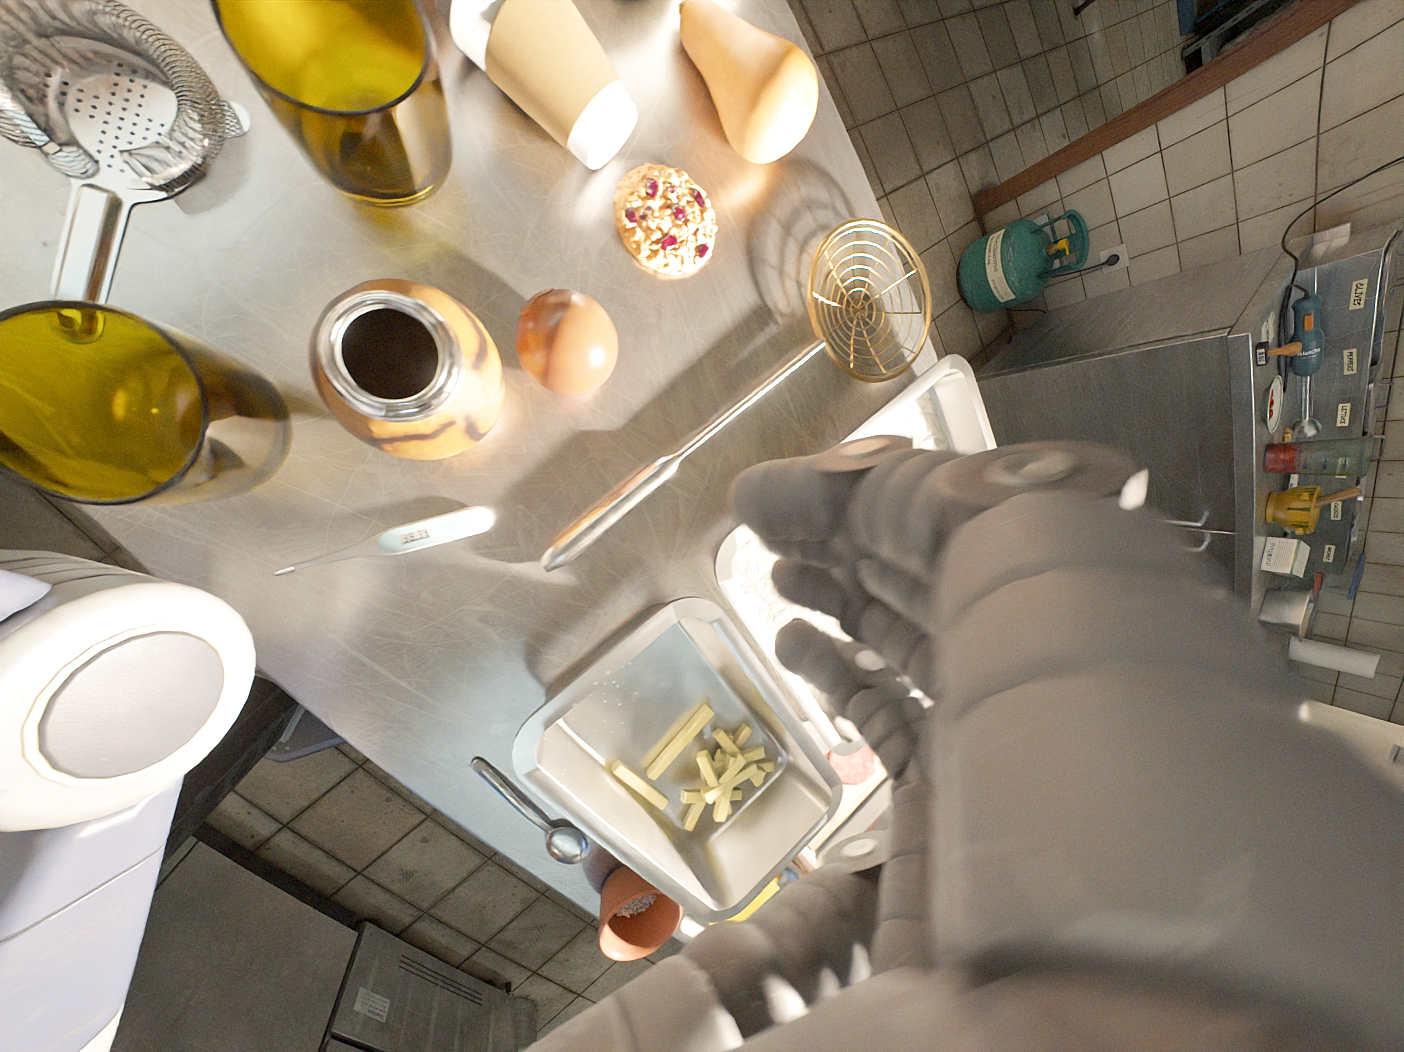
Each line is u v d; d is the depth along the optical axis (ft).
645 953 1.034
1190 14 6.985
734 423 1.050
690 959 0.188
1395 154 2.639
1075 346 4.010
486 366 0.625
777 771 1.261
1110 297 4.505
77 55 0.511
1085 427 4.069
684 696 1.098
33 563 0.417
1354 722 4.839
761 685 0.942
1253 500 3.143
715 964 0.180
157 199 0.572
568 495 0.918
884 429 1.230
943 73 4.673
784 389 1.092
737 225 0.974
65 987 0.400
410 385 0.751
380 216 0.704
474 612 0.876
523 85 0.660
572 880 1.063
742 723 1.184
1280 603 3.659
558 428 0.888
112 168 0.544
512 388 0.841
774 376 1.009
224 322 0.640
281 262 0.658
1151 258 4.127
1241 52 2.825
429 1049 2.968
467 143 0.736
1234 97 2.993
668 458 0.934
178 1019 1.957
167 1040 1.877
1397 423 3.316
